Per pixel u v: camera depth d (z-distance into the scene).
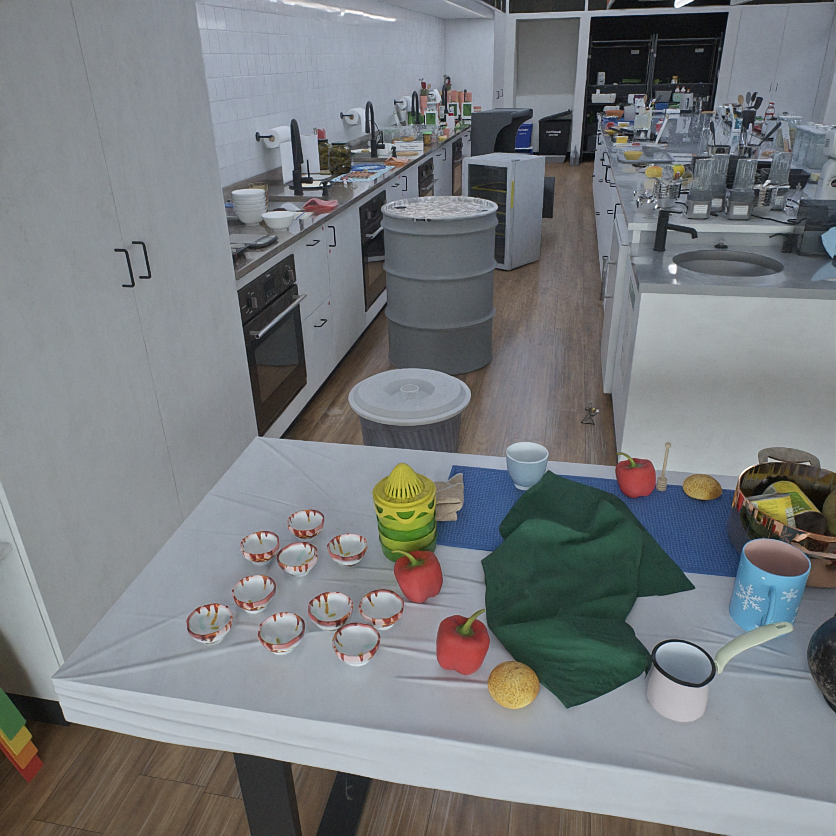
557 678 1.025
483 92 9.762
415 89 8.034
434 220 3.507
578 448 3.153
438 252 3.589
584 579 1.220
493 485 1.492
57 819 1.650
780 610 1.062
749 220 2.902
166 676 1.049
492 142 6.326
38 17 1.516
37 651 1.754
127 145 1.851
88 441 1.783
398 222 3.607
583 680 1.022
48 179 1.580
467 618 1.059
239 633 1.124
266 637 1.088
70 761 1.787
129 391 1.939
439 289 3.679
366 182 4.289
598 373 3.890
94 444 1.807
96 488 1.828
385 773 0.988
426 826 1.615
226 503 1.456
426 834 1.599
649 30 10.978
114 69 1.776
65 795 1.704
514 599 1.168
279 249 2.871
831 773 0.885
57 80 1.585
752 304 2.412
